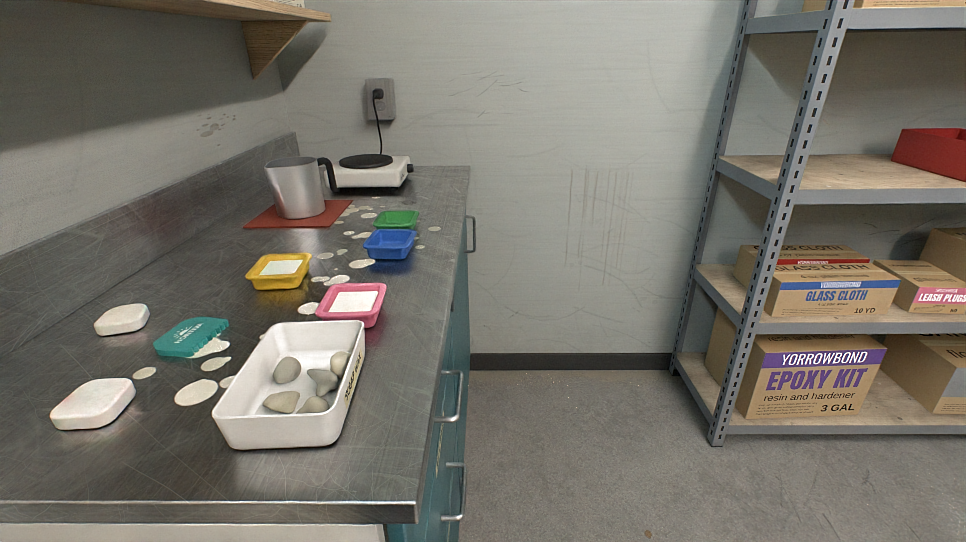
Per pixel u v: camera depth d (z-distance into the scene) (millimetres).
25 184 669
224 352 613
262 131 1368
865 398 1655
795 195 1193
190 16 1042
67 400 502
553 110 1521
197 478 433
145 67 904
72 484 428
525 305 1852
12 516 420
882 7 1009
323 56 1458
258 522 420
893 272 1465
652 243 1727
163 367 586
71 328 672
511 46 1439
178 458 454
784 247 1572
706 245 1728
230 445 457
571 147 1574
